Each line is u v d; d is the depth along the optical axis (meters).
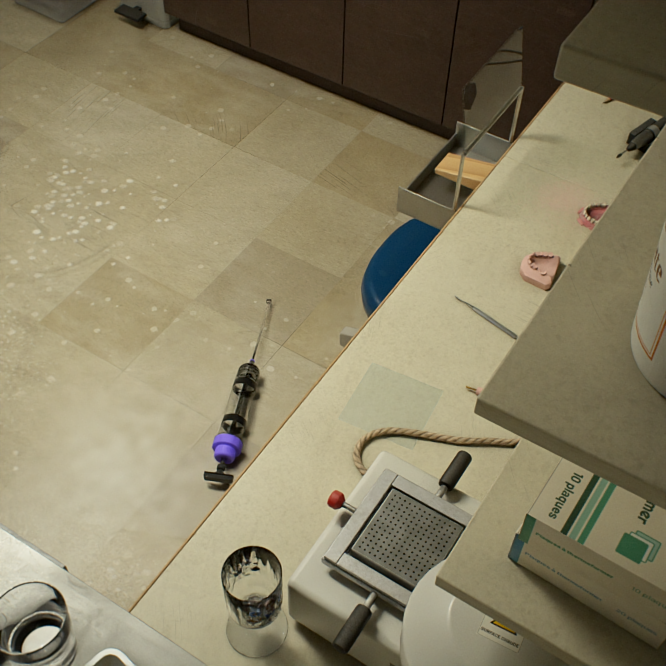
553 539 0.756
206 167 3.062
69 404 2.473
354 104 3.277
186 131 3.172
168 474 2.347
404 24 2.871
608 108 1.992
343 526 1.247
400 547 1.191
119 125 3.185
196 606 1.297
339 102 3.283
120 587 2.160
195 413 2.461
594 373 0.627
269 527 1.372
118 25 3.543
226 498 1.401
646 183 0.744
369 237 2.875
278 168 3.065
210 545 1.353
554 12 2.578
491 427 1.487
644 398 0.615
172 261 2.799
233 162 3.079
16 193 2.969
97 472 2.346
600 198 1.820
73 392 2.497
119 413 2.457
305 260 2.810
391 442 1.467
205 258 2.809
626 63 0.403
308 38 3.118
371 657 1.202
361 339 1.595
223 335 2.626
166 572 1.327
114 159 3.078
